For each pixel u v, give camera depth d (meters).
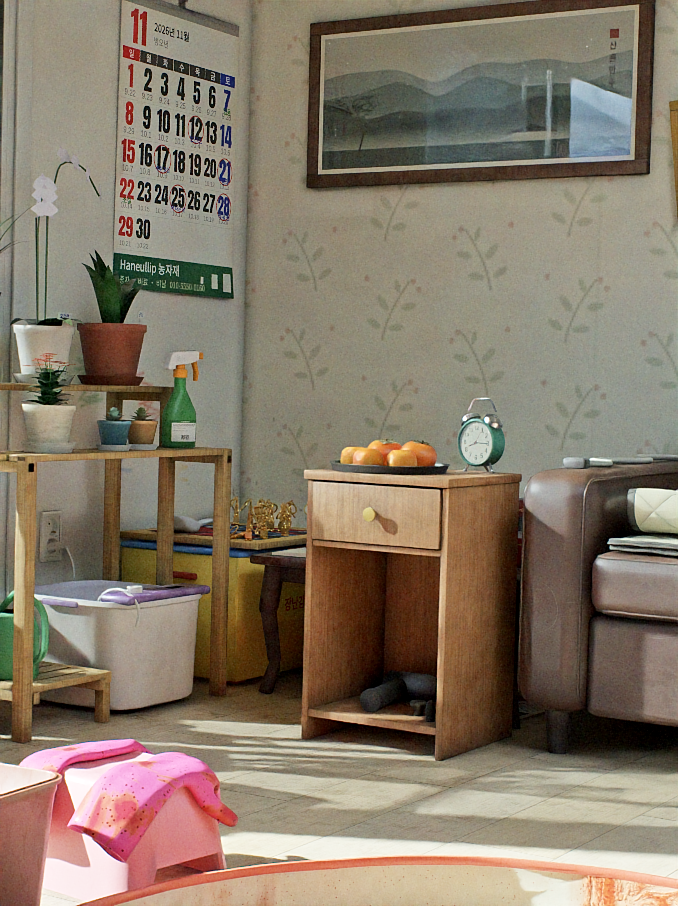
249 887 2.327
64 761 2.551
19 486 3.484
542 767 3.409
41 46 4.107
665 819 3.026
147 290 4.485
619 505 3.543
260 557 4.088
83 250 4.267
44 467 4.183
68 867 2.500
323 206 4.707
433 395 4.538
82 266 4.266
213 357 4.740
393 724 3.495
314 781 3.238
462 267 4.485
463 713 3.508
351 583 3.727
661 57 4.184
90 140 4.270
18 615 3.493
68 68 4.190
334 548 3.663
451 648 3.452
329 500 3.556
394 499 3.474
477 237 4.460
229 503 4.062
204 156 4.651
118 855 2.398
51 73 4.140
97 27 4.273
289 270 4.771
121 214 4.378
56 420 3.594
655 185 4.199
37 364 3.853
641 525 3.473
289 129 4.761
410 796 3.142
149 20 4.431
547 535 3.465
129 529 4.468
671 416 4.190
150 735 3.609
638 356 4.232
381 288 4.615
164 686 3.890
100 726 3.687
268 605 4.099
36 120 4.104
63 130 4.185
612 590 3.377
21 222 4.060
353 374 4.668
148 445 3.876
